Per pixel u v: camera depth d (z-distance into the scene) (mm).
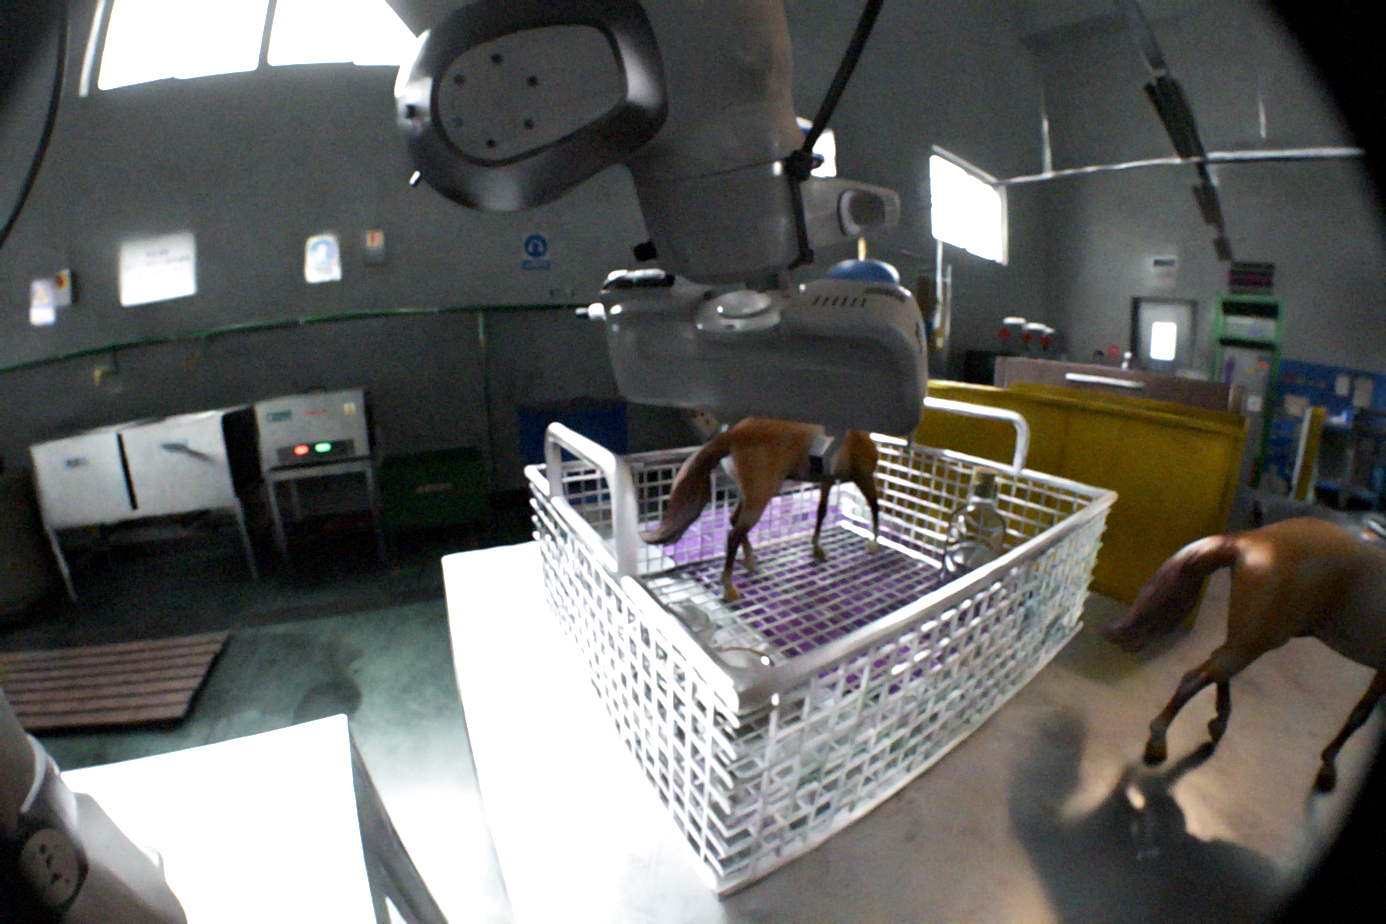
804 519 490
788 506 531
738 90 163
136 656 1183
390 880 361
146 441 1588
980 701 195
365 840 260
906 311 218
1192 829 107
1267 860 78
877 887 128
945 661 158
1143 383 420
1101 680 211
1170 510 249
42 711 777
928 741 195
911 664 144
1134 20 1057
